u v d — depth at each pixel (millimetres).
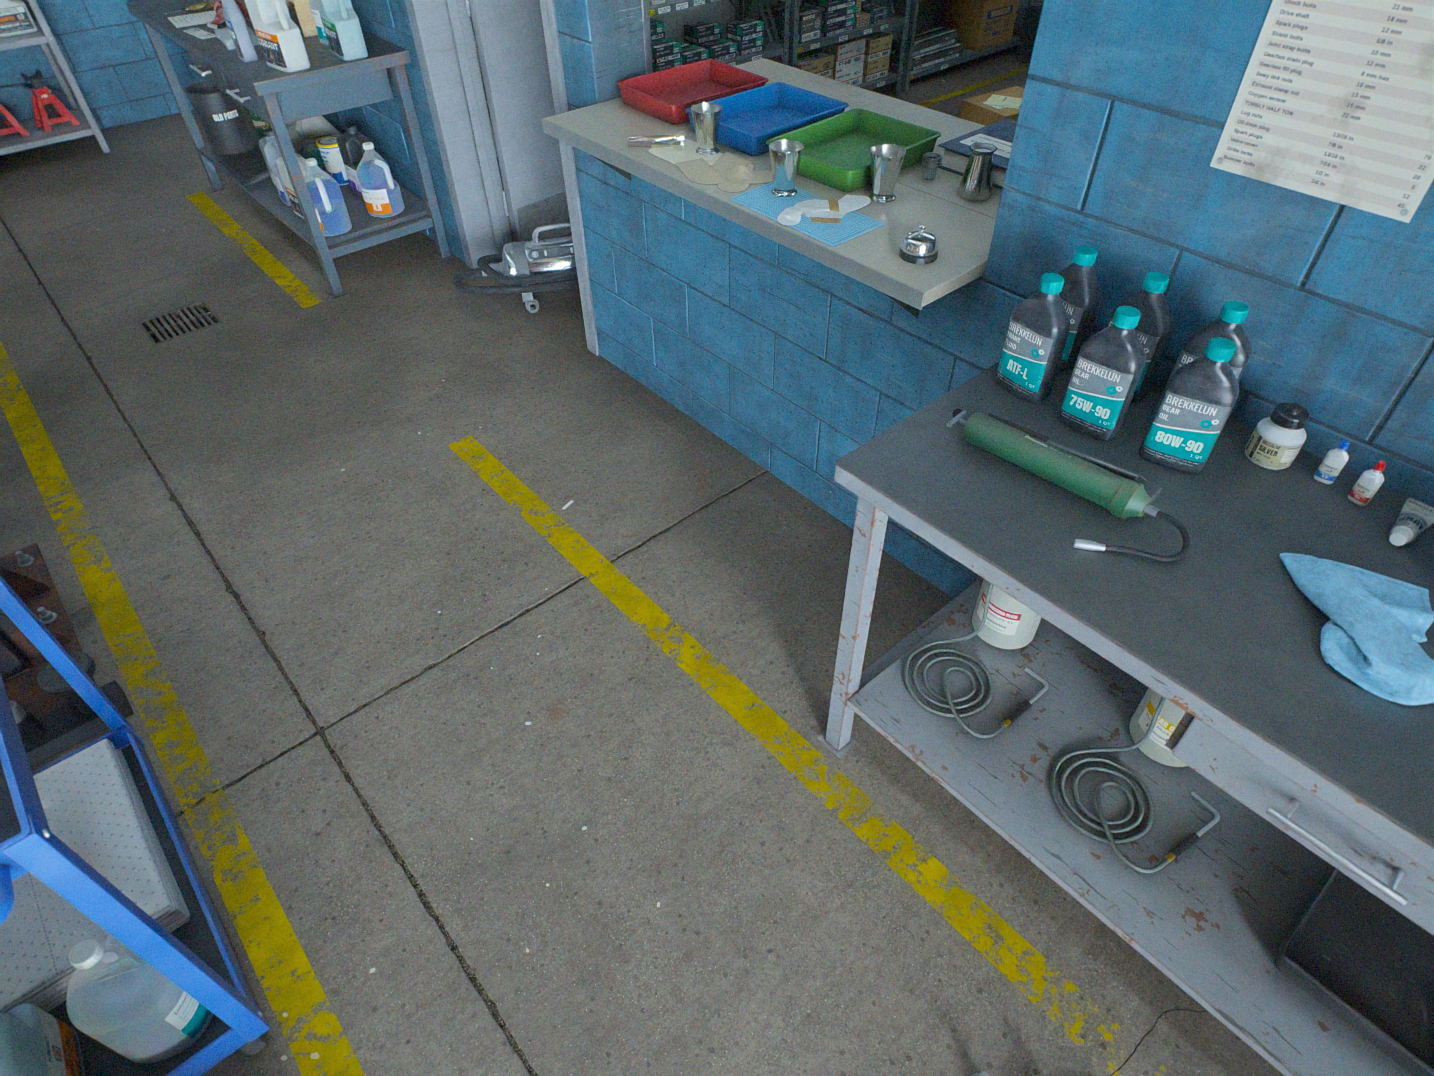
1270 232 1391
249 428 3074
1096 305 1597
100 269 3990
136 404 3192
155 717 2183
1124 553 1328
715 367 2810
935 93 5670
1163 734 1742
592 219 2960
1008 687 1946
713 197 2097
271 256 4063
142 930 1197
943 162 2206
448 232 3978
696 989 1700
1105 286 1650
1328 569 1248
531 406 3149
